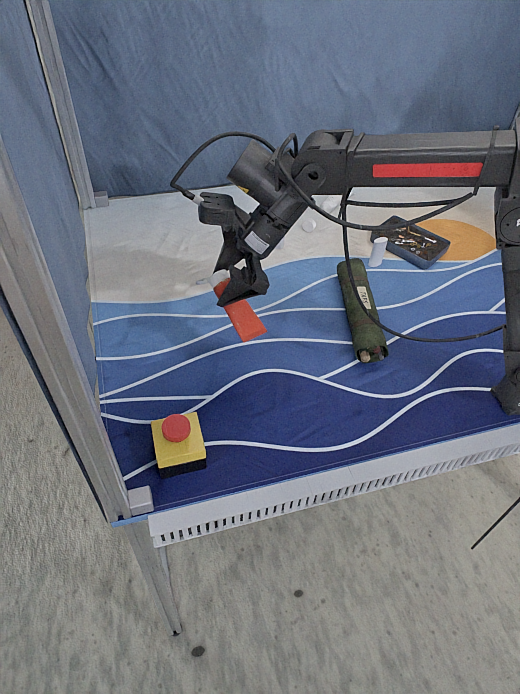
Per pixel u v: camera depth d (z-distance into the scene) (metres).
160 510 0.688
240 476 0.726
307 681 1.185
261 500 0.706
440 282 1.035
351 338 0.919
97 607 1.276
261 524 1.436
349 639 1.247
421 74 1.189
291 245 1.103
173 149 1.157
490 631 1.270
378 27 1.079
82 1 0.911
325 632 1.256
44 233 0.611
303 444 0.766
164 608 1.072
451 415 0.811
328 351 0.896
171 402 0.810
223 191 1.242
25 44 0.762
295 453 0.755
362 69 1.138
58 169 0.848
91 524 1.419
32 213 0.570
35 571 1.330
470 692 1.181
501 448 0.790
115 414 0.791
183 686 1.170
